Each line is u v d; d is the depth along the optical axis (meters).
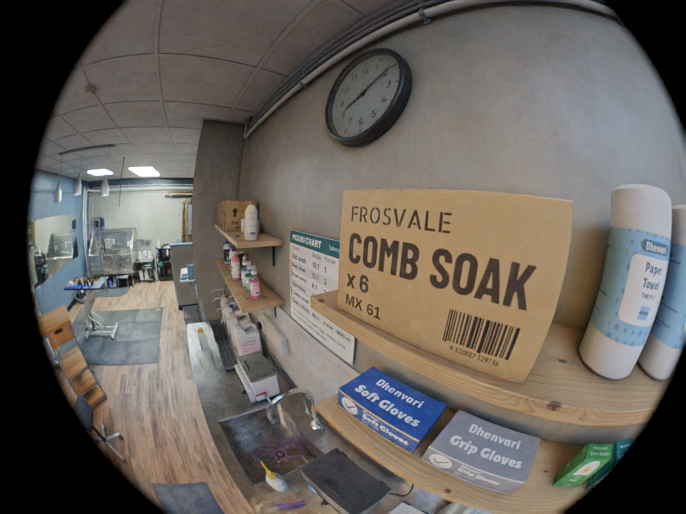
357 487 0.337
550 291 0.128
